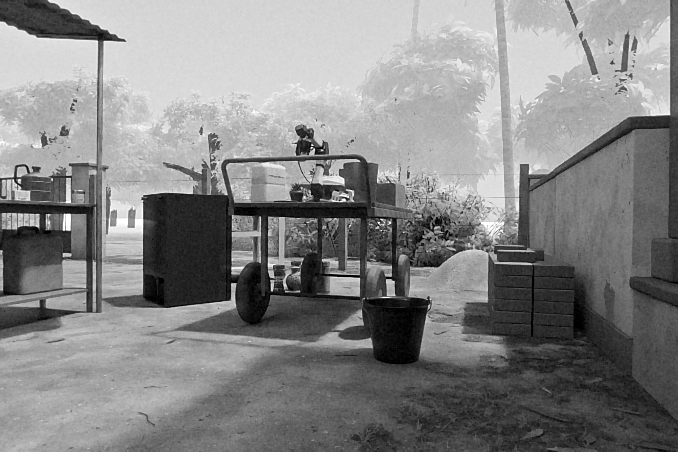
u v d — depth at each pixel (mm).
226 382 1761
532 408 1519
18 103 13124
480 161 19086
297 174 16399
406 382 1783
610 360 2083
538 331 2507
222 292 3551
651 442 1288
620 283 1985
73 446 1236
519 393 1672
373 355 2146
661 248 1695
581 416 1455
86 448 1227
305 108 17679
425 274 5596
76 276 5010
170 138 15675
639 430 1357
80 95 13227
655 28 13920
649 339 1666
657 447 1248
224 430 1353
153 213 3425
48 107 13490
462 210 7440
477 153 18890
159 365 1956
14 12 2819
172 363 1987
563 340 2443
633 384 1766
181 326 2692
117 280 4724
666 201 1810
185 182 16318
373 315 2042
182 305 3366
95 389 1663
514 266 2537
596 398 1624
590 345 2344
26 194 2663
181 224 3319
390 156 17165
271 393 1654
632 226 1847
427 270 6154
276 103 23580
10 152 14532
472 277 4395
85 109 13380
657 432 1351
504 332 2559
